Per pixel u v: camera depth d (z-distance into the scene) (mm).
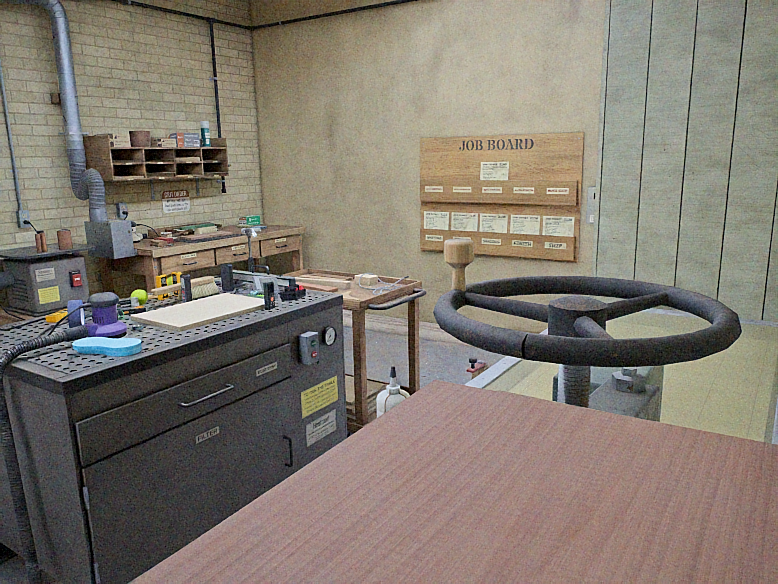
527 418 237
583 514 173
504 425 231
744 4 1943
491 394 261
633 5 2116
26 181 3988
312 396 2617
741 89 1990
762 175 2003
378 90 4822
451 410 245
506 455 208
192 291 2663
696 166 2103
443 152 4602
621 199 2259
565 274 4278
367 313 5299
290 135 5400
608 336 500
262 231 4952
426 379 4097
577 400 607
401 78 4691
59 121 4123
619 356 467
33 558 1857
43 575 2221
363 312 2889
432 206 4741
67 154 4061
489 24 4237
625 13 2134
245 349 2266
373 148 4951
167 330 2195
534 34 4083
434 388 269
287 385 2458
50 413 1778
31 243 4054
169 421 1999
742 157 2025
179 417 2031
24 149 3957
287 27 5194
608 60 2193
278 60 5315
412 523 170
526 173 4281
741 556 154
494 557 155
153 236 4685
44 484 1887
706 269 2147
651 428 226
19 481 1855
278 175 5567
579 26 3919
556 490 186
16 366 1836
